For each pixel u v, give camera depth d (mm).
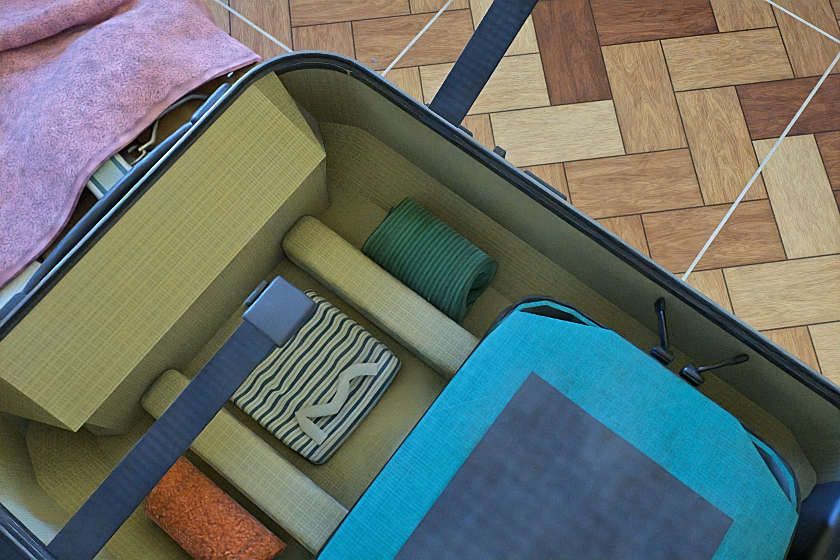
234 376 429
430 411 438
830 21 1243
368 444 528
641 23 1242
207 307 510
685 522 413
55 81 599
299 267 569
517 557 408
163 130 616
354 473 521
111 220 458
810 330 1075
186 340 514
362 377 533
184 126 500
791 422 488
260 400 526
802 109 1190
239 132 491
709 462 425
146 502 511
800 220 1130
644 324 518
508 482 421
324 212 584
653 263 447
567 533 411
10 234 578
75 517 405
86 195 597
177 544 498
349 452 525
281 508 481
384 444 528
